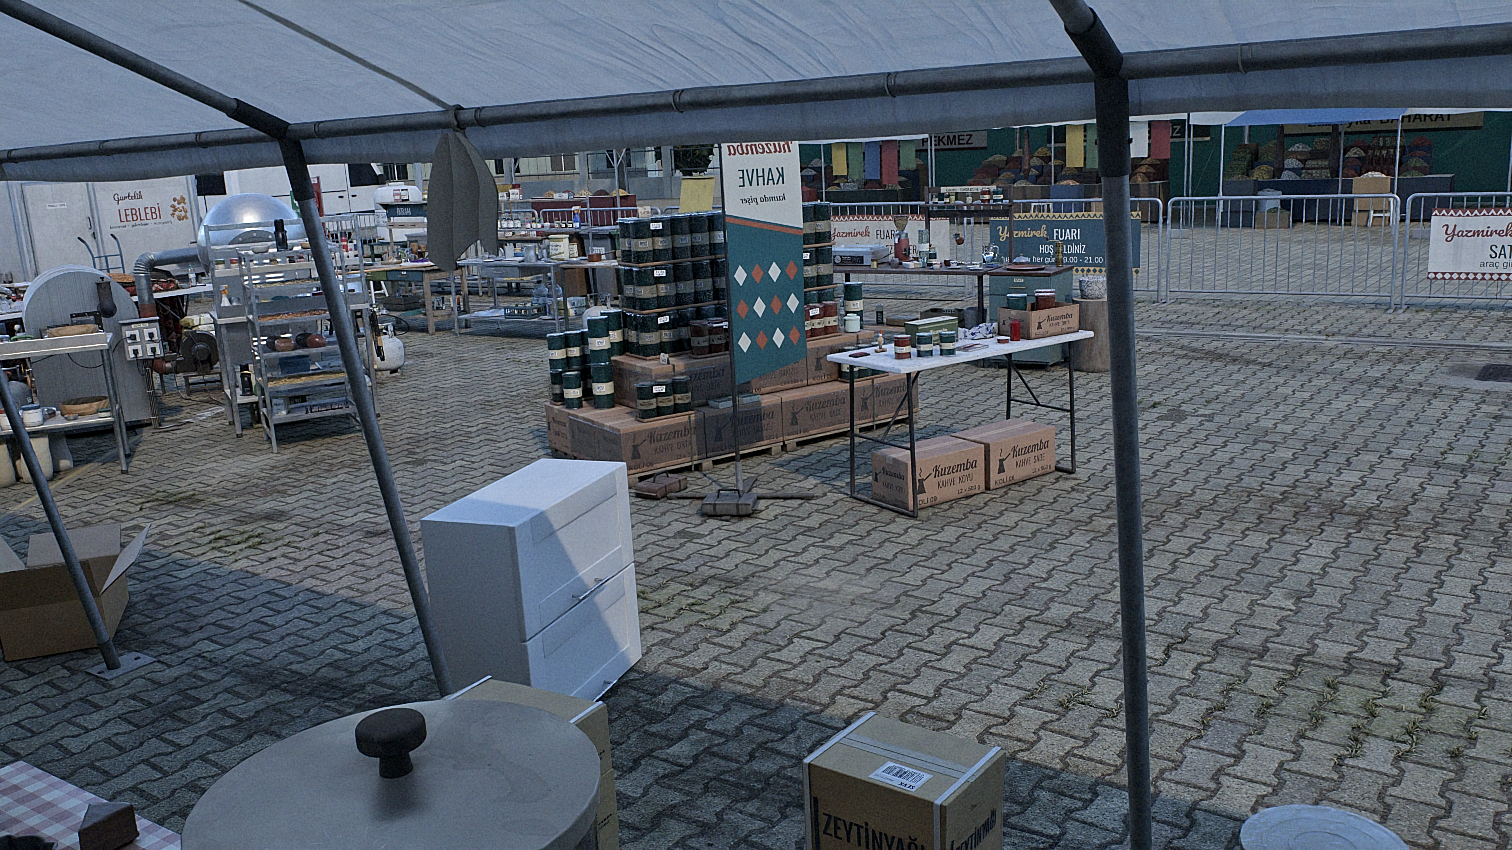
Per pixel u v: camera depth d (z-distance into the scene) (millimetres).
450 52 2302
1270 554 5334
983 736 3870
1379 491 6129
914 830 2248
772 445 7454
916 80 2007
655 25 2013
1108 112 1853
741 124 2284
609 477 4305
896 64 2039
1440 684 4051
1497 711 3840
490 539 3778
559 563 4007
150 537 6466
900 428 7981
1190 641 4489
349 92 2670
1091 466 6857
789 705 4156
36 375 8779
